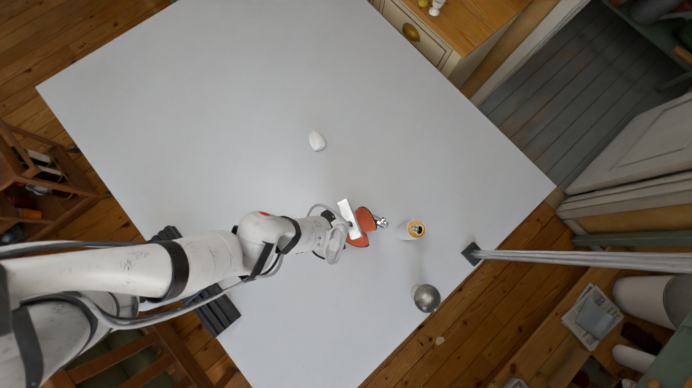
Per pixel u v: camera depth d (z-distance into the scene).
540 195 0.934
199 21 1.026
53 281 0.204
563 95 1.922
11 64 1.811
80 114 0.931
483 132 0.975
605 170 1.589
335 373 0.795
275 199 0.896
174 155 0.914
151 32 1.009
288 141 0.940
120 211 1.638
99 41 1.874
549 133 1.856
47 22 1.887
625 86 1.958
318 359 0.801
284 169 0.918
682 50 1.753
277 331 0.813
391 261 0.868
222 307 0.784
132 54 0.987
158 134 0.927
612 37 2.044
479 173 0.942
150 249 0.270
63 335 0.257
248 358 0.795
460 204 0.916
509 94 1.908
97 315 0.293
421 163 0.941
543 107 1.896
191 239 0.320
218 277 0.336
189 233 0.862
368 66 1.014
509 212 0.917
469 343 1.558
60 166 1.565
